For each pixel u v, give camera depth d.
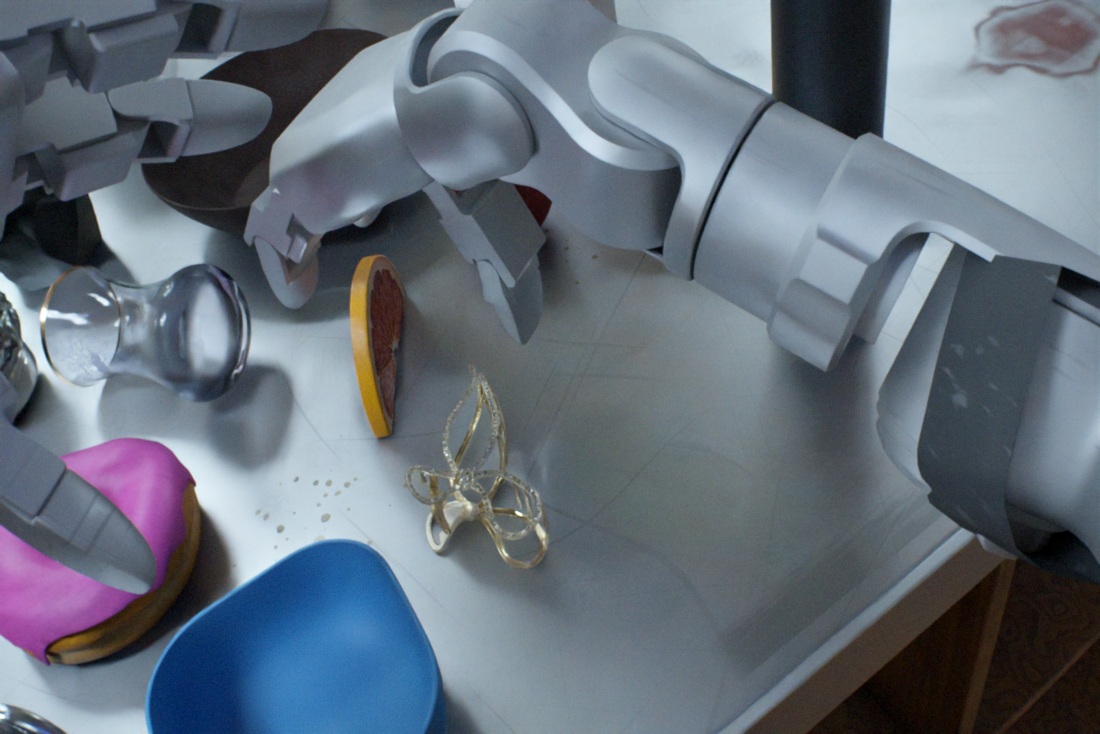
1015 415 0.239
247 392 0.508
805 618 0.369
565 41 0.311
